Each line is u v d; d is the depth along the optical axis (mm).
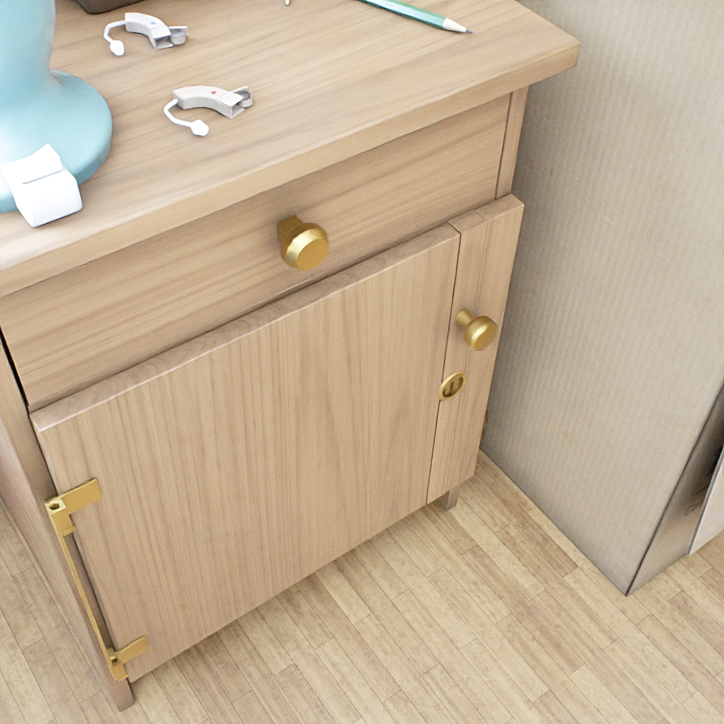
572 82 723
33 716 877
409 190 653
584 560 999
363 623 945
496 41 611
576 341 857
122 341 581
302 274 642
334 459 785
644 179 705
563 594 972
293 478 765
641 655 930
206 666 912
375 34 614
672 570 994
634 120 689
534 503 1043
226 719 878
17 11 440
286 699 892
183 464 666
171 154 522
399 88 572
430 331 749
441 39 611
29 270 469
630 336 792
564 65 619
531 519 1031
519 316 916
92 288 541
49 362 556
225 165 517
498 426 1036
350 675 909
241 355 628
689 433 783
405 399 792
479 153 674
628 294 772
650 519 879
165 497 678
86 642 841
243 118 547
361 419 771
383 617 950
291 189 585
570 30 703
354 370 719
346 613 952
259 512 767
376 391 757
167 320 593
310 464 767
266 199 578
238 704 888
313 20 624
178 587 765
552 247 828
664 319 750
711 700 901
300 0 641
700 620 956
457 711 888
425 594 968
